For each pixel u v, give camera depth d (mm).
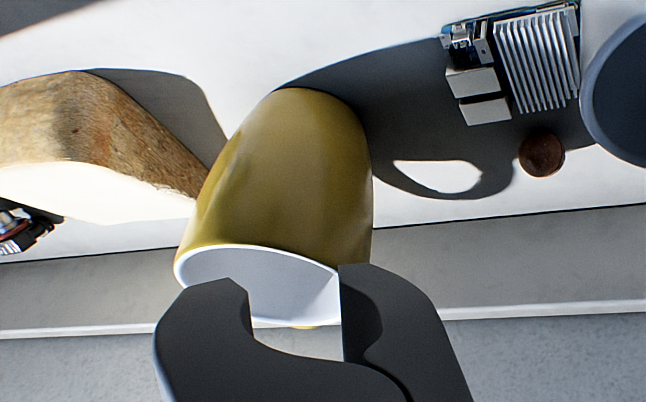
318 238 282
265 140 302
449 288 411
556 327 392
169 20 304
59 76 341
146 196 388
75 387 490
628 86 229
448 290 410
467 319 414
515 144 361
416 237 439
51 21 312
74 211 421
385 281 215
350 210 302
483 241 421
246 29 304
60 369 505
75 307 511
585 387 369
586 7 197
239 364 164
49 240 522
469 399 153
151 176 363
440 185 402
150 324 477
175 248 508
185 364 164
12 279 552
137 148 355
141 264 511
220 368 163
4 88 354
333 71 324
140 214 428
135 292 498
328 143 310
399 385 160
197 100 353
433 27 293
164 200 396
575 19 275
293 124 310
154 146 367
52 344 521
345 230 295
